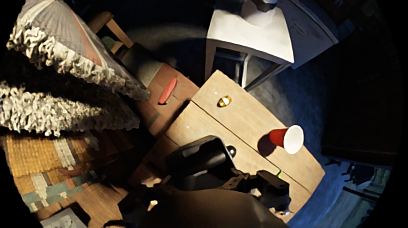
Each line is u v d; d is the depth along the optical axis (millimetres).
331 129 1030
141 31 1404
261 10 330
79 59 55
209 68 699
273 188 66
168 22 1412
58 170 61
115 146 196
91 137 148
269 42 408
